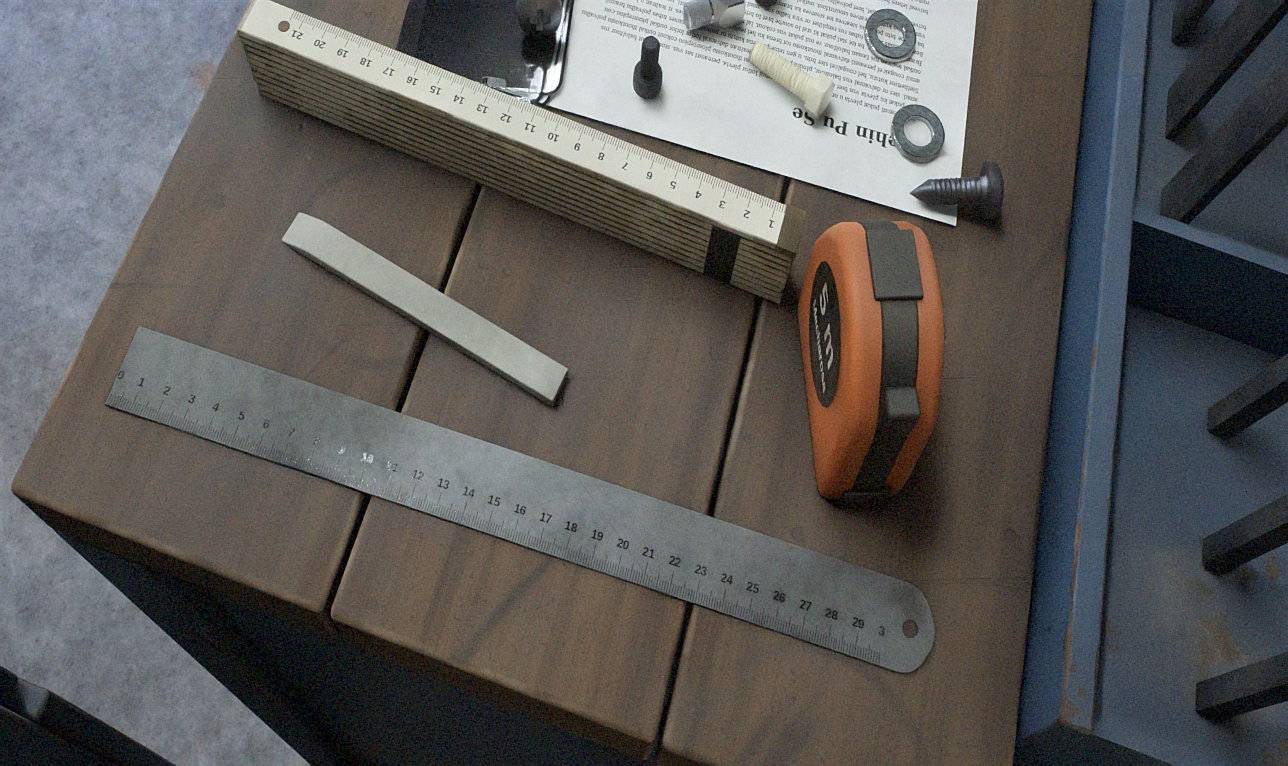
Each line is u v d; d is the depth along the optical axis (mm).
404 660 391
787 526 399
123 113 1476
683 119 460
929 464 412
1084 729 350
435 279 425
